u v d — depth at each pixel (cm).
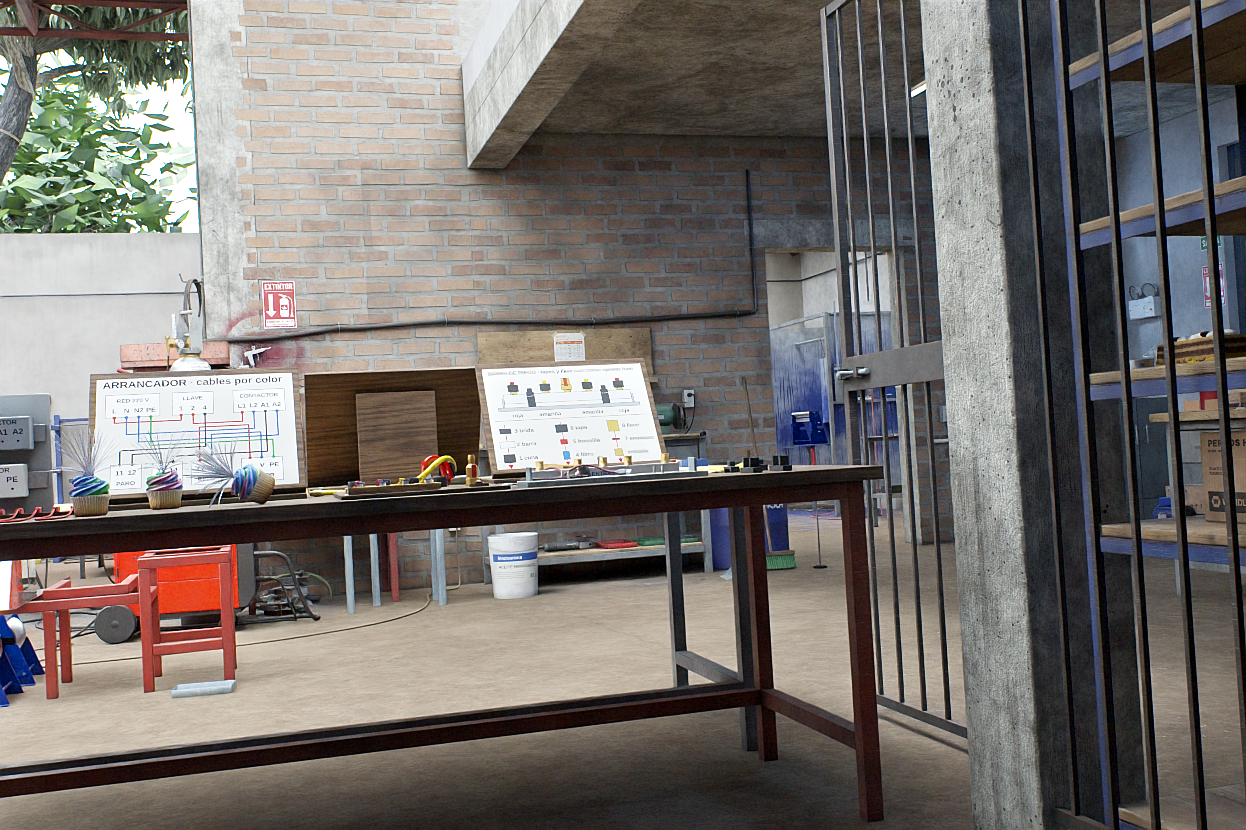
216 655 565.3
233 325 775.4
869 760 270.9
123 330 1304.8
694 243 863.5
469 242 819.0
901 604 603.0
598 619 611.2
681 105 788.5
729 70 719.3
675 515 395.5
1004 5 242.9
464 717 316.5
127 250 1309.1
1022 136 242.8
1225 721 340.6
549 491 249.4
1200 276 882.7
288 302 784.9
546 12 589.0
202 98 775.8
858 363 363.1
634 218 852.0
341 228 796.5
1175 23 203.7
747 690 326.4
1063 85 225.7
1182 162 894.3
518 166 830.3
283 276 784.9
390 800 309.6
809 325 1509.1
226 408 277.7
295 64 792.7
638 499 258.7
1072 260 225.7
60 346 1287.1
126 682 506.3
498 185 826.3
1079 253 225.0
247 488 243.0
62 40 1159.9
